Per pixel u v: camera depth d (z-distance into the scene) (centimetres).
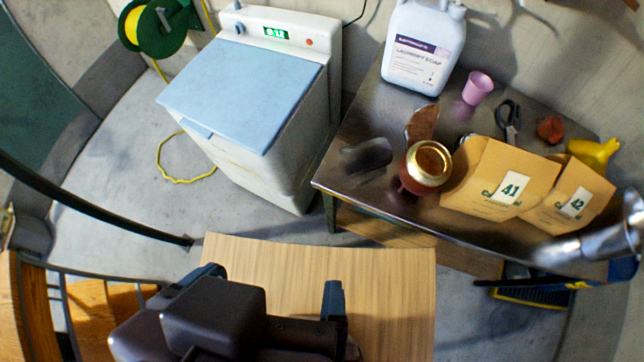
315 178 51.7
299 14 76.2
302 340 7.7
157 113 172.9
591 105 49.6
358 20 76.2
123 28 92.0
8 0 46.7
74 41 120.0
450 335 87.4
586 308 62.9
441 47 48.3
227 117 63.9
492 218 42.6
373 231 101.8
